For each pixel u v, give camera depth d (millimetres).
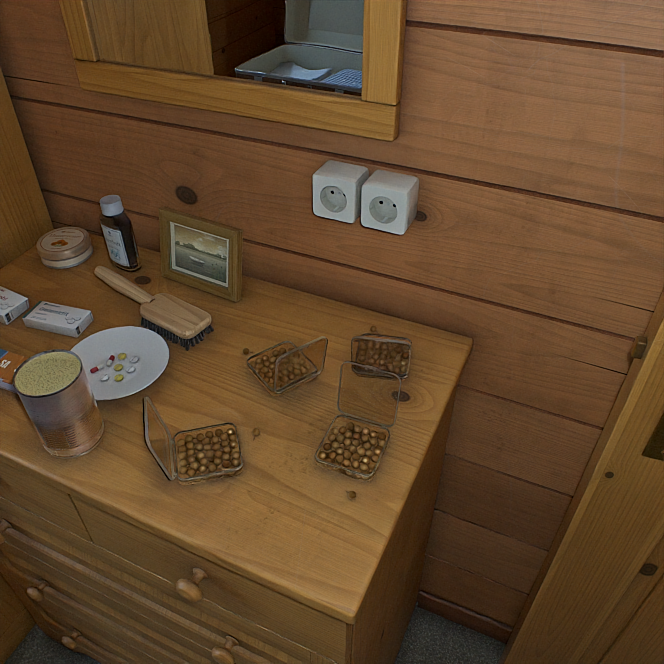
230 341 878
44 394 654
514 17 623
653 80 603
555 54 628
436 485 1083
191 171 941
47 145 1046
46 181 1105
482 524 1161
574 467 969
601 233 722
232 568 631
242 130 854
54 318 895
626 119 635
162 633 951
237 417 769
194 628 871
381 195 768
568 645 1004
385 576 792
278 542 636
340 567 614
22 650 1372
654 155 645
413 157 768
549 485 1018
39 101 994
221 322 911
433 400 787
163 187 987
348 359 847
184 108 874
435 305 894
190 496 680
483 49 655
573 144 675
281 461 716
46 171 1088
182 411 777
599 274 754
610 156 665
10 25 918
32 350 868
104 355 848
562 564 870
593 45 609
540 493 1040
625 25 585
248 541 637
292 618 681
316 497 678
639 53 595
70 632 1271
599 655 1017
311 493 682
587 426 907
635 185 672
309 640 700
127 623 1010
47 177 1097
